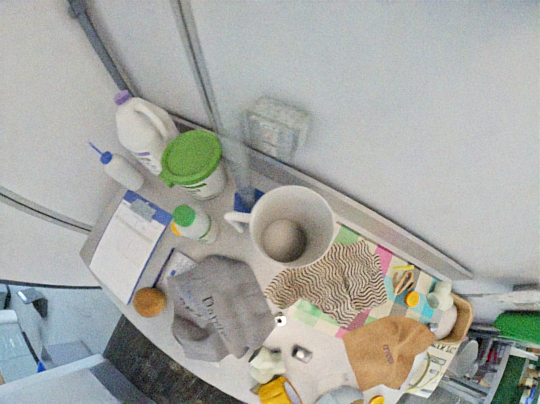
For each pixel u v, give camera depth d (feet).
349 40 0.501
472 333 2.596
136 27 0.785
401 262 1.460
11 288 2.807
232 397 2.822
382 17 0.356
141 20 0.716
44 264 1.254
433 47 0.335
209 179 1.374
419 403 2.244
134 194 1.703
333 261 1.460
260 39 0.669
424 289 1.343
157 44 0.912
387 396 0.933
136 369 2.878
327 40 0.545
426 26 0.290
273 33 0.616
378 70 0.545
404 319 1.199
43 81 0.650
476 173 0.565
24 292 2.397
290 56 0.692
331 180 1.402
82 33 0.710
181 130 1.862
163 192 1.723
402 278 1.358
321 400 0.963
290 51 0.668
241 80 0.968
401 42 0.396
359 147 0.962
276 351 1.205
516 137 0.294
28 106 0.623
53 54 0.588
